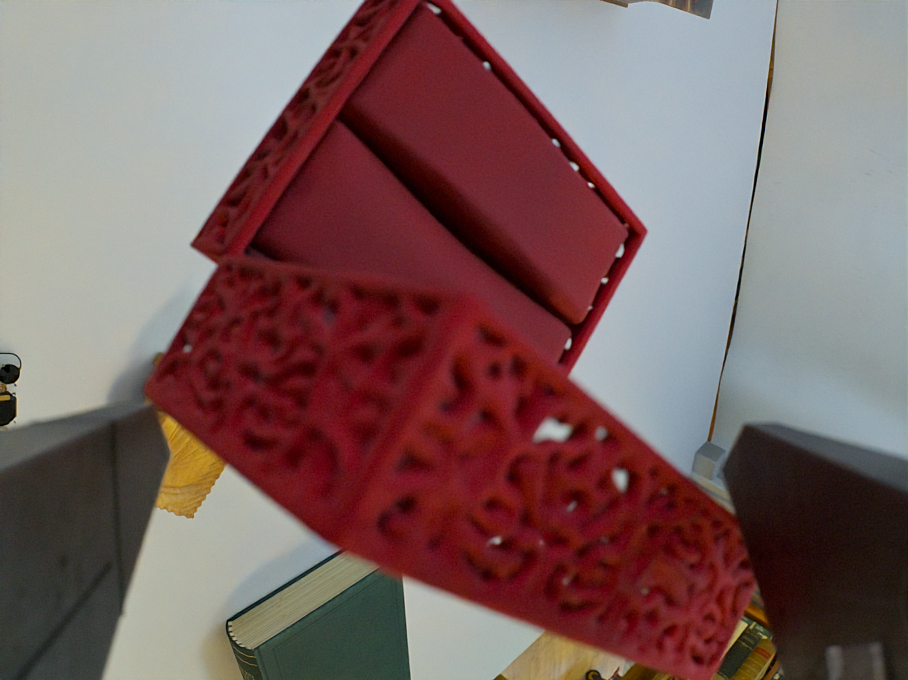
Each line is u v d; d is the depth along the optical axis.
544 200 0.137
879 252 0.749
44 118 0.274
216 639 0.469
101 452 0.076
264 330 0.081
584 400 0.070
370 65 0.110
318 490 0.059
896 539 0.061
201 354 0.090
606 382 0.735
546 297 0.145
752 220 0.854
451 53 0.118
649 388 0.823
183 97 0.316
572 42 0.495
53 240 0.297
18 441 0.066
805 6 0.685
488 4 0.426
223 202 0.118
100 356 0.335
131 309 0.339
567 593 0.073
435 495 0.060
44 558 0.062
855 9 0.650
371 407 0.061
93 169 0.299
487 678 0.830
